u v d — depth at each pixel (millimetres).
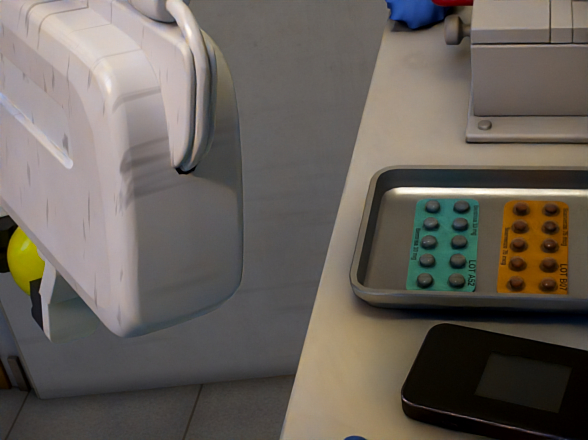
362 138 863
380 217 771
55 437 1859
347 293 718
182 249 256
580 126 823
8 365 1937
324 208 1679
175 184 249
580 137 814
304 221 1694
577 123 827
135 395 1916
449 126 860
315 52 1507
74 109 250
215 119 240
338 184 1651
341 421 629
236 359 1882
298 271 1759
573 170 758
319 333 691
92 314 341
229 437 1809
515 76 822
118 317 260
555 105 831
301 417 636
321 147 1608
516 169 767
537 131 825
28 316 1810
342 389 650
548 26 793
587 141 815
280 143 1602
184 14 231
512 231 739
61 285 318
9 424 1898
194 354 1873
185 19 230
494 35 804
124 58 241
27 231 300
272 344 1861
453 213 763
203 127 237
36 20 259
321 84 1540
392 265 730
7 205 308
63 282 317
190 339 1850
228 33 1486
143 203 245
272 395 1874
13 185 299
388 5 1019
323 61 1517
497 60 816
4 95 296
